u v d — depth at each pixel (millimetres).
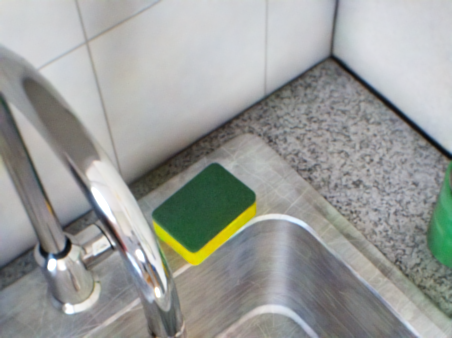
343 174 816
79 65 635
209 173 771
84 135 389
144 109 733
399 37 790
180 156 823
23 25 569
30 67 400
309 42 843
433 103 810
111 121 713
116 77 676
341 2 831
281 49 816
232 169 814
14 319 731
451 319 743
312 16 811
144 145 774
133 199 402
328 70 881
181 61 720
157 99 736
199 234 739
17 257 777
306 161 823
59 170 713
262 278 883
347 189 808
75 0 585
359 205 799
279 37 798
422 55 778
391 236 783
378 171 819
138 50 670
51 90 393
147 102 729
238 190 763
